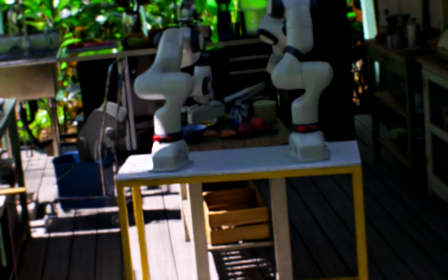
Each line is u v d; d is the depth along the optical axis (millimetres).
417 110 6574
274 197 5042
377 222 6140
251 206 5554
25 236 6428
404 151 6965
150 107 8208
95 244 6209
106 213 6837
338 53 8216
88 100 8147
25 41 8394
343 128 8340
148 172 4363
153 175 4307
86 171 6503
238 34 8417
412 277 5220
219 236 5155
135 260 5857
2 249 5345
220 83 5766
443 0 6119
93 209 6959
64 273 5750
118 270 5717
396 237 5844
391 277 5246
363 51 9923
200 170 4317
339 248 5748
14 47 8511
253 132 5051
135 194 4695
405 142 6992
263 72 8235
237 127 5136
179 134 4420
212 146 4901
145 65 8139
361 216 4273
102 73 8117
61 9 10361
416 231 5915
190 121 5086
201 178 4294
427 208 6322
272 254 5749
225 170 4280
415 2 7810
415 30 6610
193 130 5033
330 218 6298
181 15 8350
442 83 5861
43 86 8093
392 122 8744
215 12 9345
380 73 9086
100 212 6873
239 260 5701
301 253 5723
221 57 5775
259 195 5368
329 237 5948
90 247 6161
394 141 7268
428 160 6300
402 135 7216
